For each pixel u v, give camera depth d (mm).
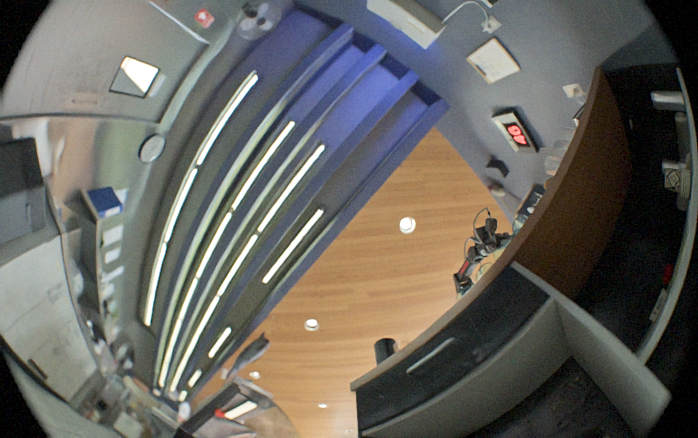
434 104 1758
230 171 1779
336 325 2877
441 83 1428
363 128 1698
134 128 1039
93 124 600
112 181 1076
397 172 2404
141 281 2401
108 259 1382
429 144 2336
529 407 367
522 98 861
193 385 3189
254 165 2012
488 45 718
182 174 2002
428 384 371
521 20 424
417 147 2341
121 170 1135
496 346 310
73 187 626
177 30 767
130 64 1509
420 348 484
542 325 284
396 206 2499
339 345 2983
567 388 289
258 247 2339
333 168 1785
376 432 371
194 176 1974
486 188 2491
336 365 3106
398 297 2804
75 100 352
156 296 2486
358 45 1709
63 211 570
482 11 544
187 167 1984
